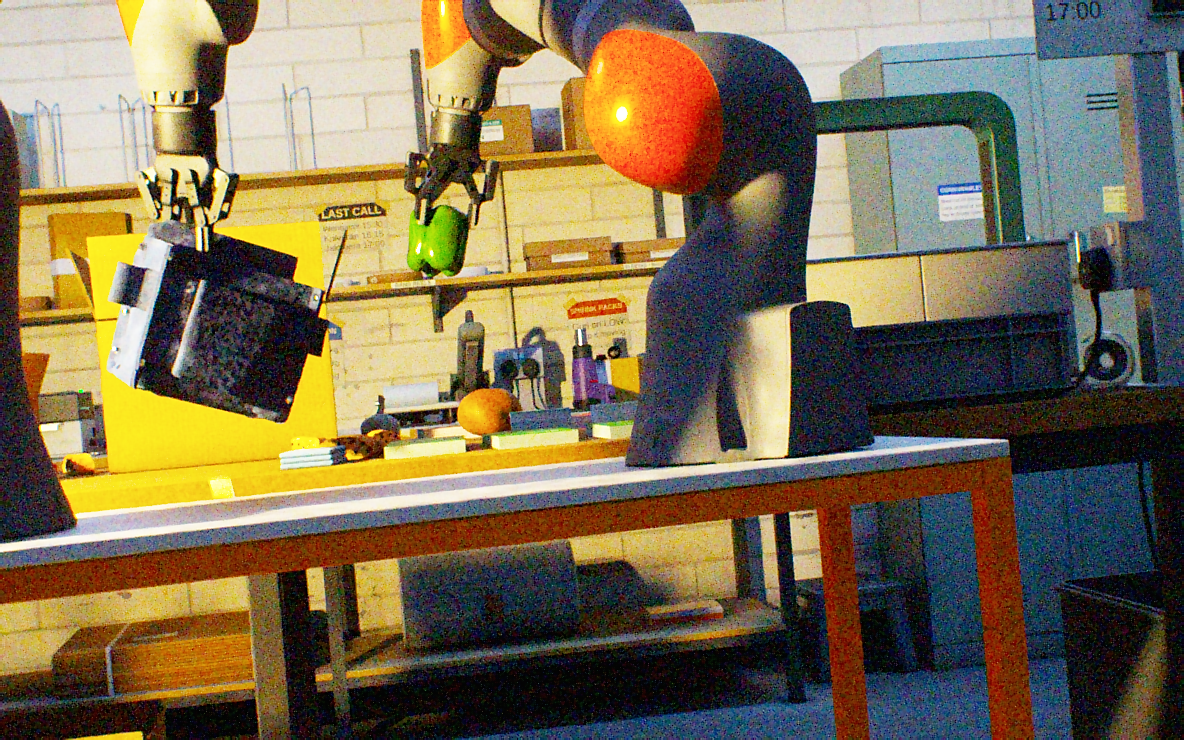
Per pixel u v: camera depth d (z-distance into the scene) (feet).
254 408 6.760
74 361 17.427
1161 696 8.155
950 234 16.953
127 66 17.525
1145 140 7.251
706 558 18.239
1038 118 17.071
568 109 17.527
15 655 17.320
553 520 5.187
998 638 5.599
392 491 5.774
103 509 6.606
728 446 5.774
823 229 18.443
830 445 5.732
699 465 5.712
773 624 15.940
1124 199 17.187
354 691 17.749
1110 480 17.137
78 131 17.457
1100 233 7.340
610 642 15.733
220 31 6.513
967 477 5.584
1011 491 5.622
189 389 6.617
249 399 6.631
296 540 4.968
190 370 6.489
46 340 17.393
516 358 17.349
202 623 16.437
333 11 17.800
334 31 17.798
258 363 6.621
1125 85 7.311
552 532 5.185
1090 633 8.918
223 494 6.663
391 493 5.672
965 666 16.923
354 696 17.470
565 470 6.103
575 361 16.953
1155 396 7.157
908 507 17.275
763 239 5.875
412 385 16.975
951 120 8.523
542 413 8.038
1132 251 7.182
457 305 17.930
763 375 5.720
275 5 17.724
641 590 18.144
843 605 6.811
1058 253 8.105
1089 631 8.929
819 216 18.439
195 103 6.653
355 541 5.016
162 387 6.566
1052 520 17.055
